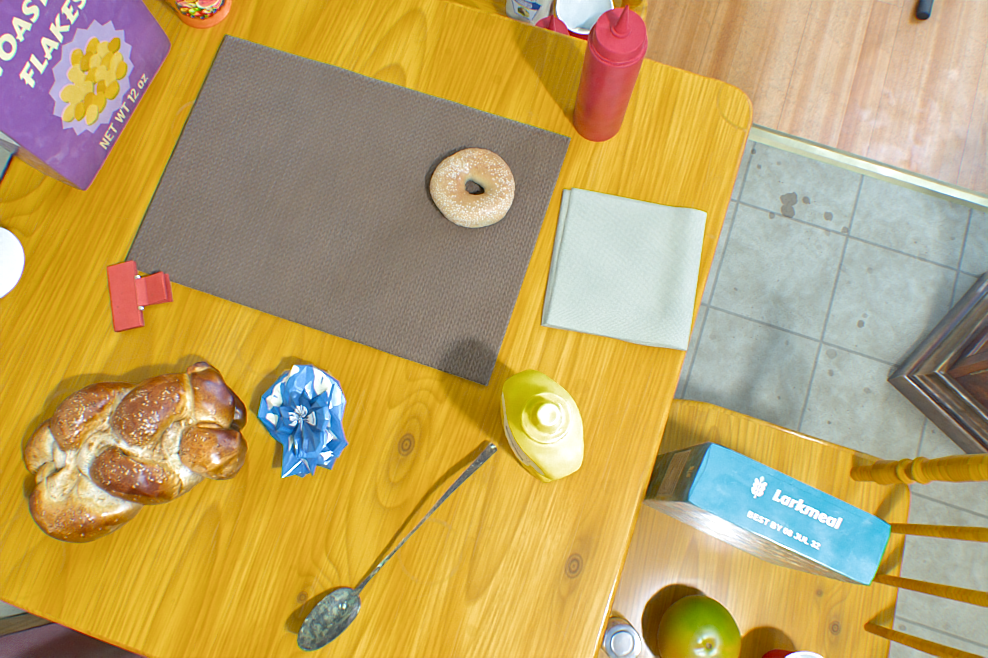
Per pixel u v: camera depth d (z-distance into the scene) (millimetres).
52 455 749
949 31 1684
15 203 840
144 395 728
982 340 1401
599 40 682
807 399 1528
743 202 1610
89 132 805
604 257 816
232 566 762
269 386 797
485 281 814
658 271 812
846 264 1581
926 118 1644
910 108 1648
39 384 800
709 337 1555
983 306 1488
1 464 784
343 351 804
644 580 1033
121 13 775
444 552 763
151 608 755
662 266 813
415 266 818
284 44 874
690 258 808
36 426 792
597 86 735
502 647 744
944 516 1480
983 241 1588
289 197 834
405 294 813
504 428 763
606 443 782
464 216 804
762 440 1068
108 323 812
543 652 743
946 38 1681
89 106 789
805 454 1063
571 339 803
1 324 813
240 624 751
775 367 1541
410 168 840
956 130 1637
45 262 826
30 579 761
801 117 1647
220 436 733
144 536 769
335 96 858
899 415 1519
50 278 823
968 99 1651
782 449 1065
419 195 834
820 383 1534
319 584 758
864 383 1533
